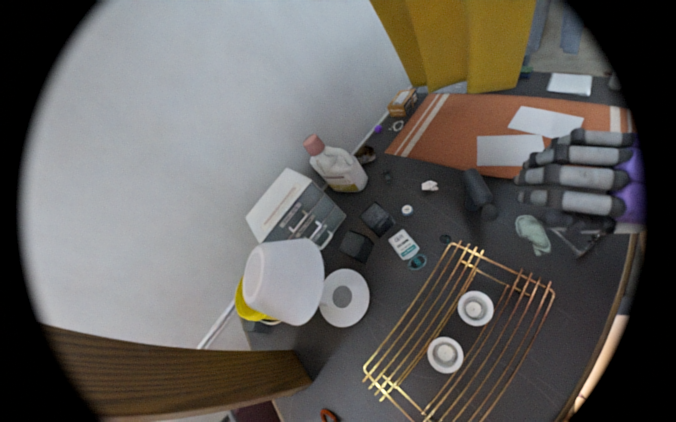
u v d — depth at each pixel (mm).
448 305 417
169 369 247
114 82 338
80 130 324
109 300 500
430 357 336
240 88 560
